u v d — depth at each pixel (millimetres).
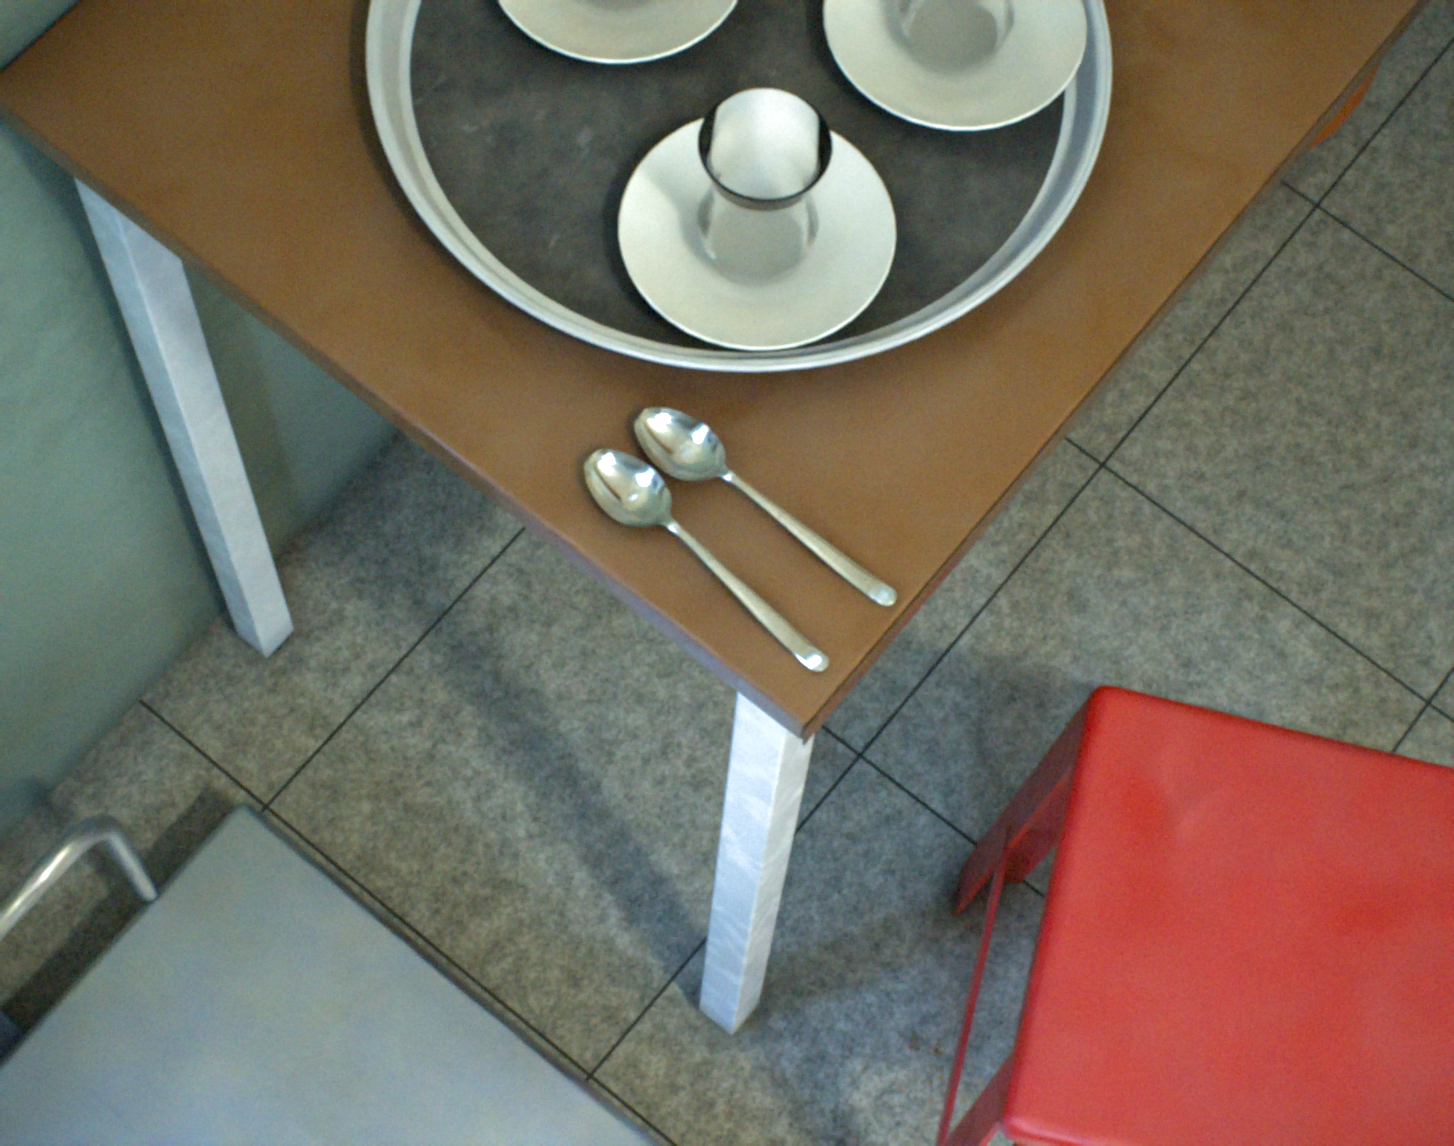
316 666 1865
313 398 1774
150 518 1676
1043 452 1153
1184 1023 1325
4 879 1795
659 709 1862
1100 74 1203
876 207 1172
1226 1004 1330
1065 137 1211
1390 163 2066
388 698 1858
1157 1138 1301
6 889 1792
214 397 1512
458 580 1896
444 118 1203
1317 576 1920
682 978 1785
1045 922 1350
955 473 1145
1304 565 1923
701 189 1184
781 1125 1747
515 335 1164
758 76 1218
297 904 1688
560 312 1165
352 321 1164
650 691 1867
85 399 1500
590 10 1225
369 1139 1629
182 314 1413
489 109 1206
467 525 1913
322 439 1832
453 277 1175
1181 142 1217
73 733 1789
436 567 1899
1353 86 1242
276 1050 1650
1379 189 2056
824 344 1163
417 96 1207
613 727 1855
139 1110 1631
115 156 1195
